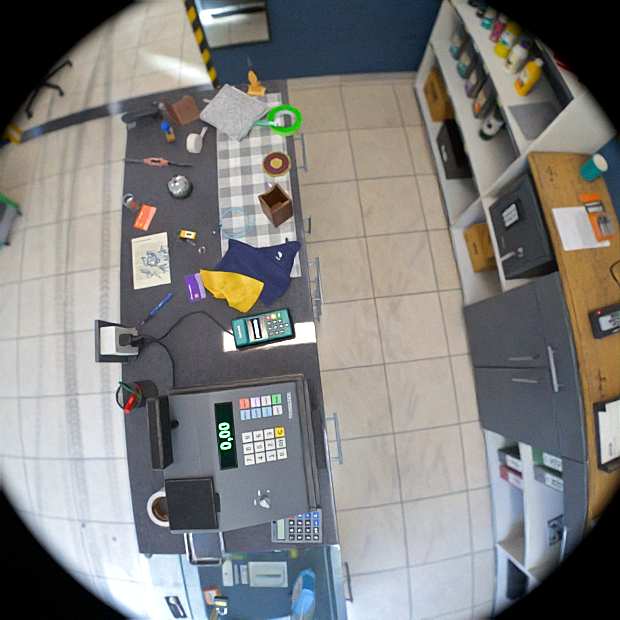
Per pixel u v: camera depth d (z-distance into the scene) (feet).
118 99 7.148
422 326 6.175
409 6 5.190
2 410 5.922
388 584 5.380
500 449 5.427
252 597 3.875
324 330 6.175
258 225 3.328
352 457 5.789
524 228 4.061
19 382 6.027
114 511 5.617
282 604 3.858
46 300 6.315
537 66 3.480
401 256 6.409
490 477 5.691
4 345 6.158
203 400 2.409
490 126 4.813
